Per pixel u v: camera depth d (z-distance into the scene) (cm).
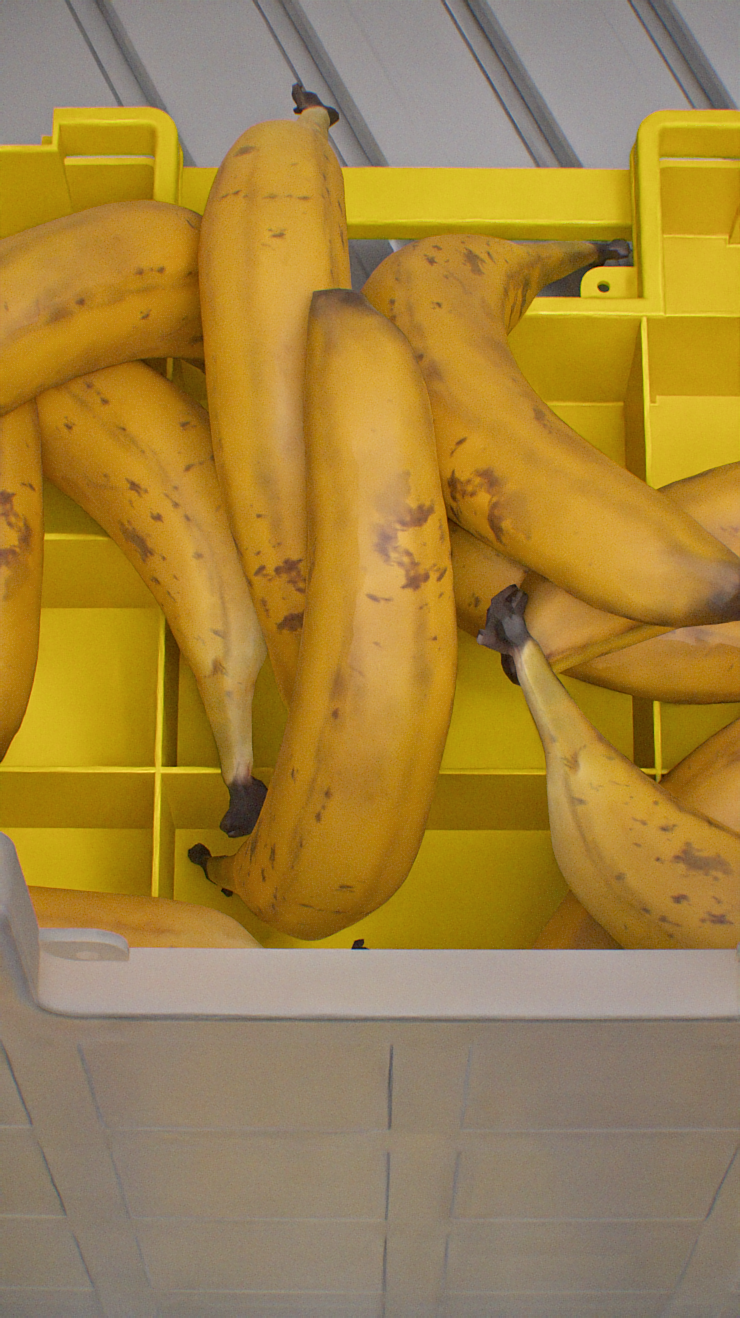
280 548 60.2
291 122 63.1
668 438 71.9
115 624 70.4
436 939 67.9
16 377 59.4
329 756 58.1
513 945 67.8
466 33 77.2
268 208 60.3
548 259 67.4
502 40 75.9
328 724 57.8
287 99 75.2
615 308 67.9
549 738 58.8
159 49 75.7
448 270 63.3
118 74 76.8
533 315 67.9
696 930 57.5
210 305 60.4
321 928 61.6
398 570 57.1
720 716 69.6
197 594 62.8
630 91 75.3
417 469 57.4
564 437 58.4
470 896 68.2
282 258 59.9
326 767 58.2
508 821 68.0
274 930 67.9
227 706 63.4
